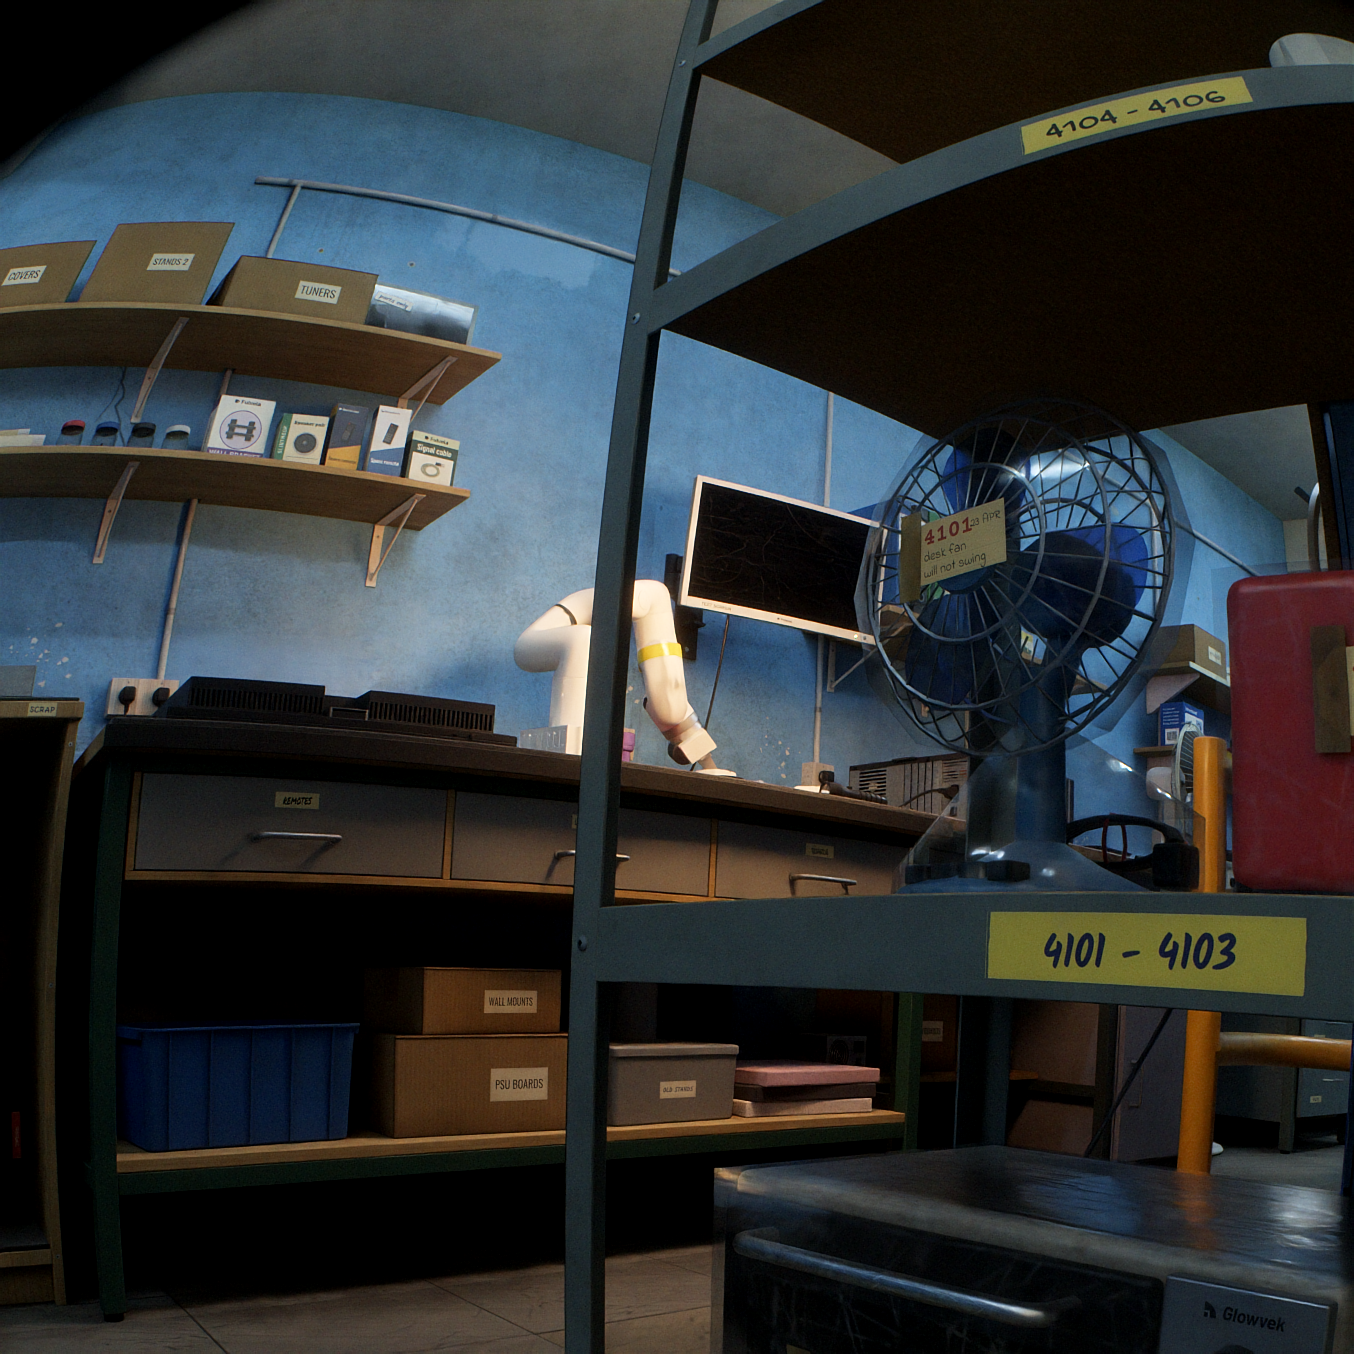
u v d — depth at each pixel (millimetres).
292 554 2153
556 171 2311
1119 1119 3114
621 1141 2008
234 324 1713
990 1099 1029
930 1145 3556
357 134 1892
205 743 1409
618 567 711
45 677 1841
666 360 2677
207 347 1781
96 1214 1426
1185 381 742
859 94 718
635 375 697
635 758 2814
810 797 2130
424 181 2078
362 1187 2482
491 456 2417
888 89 706
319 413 2108
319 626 2232
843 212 547
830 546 2541
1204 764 2612
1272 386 719
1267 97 335
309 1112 1695
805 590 2535
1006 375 779
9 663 1777
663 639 2270
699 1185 2850
